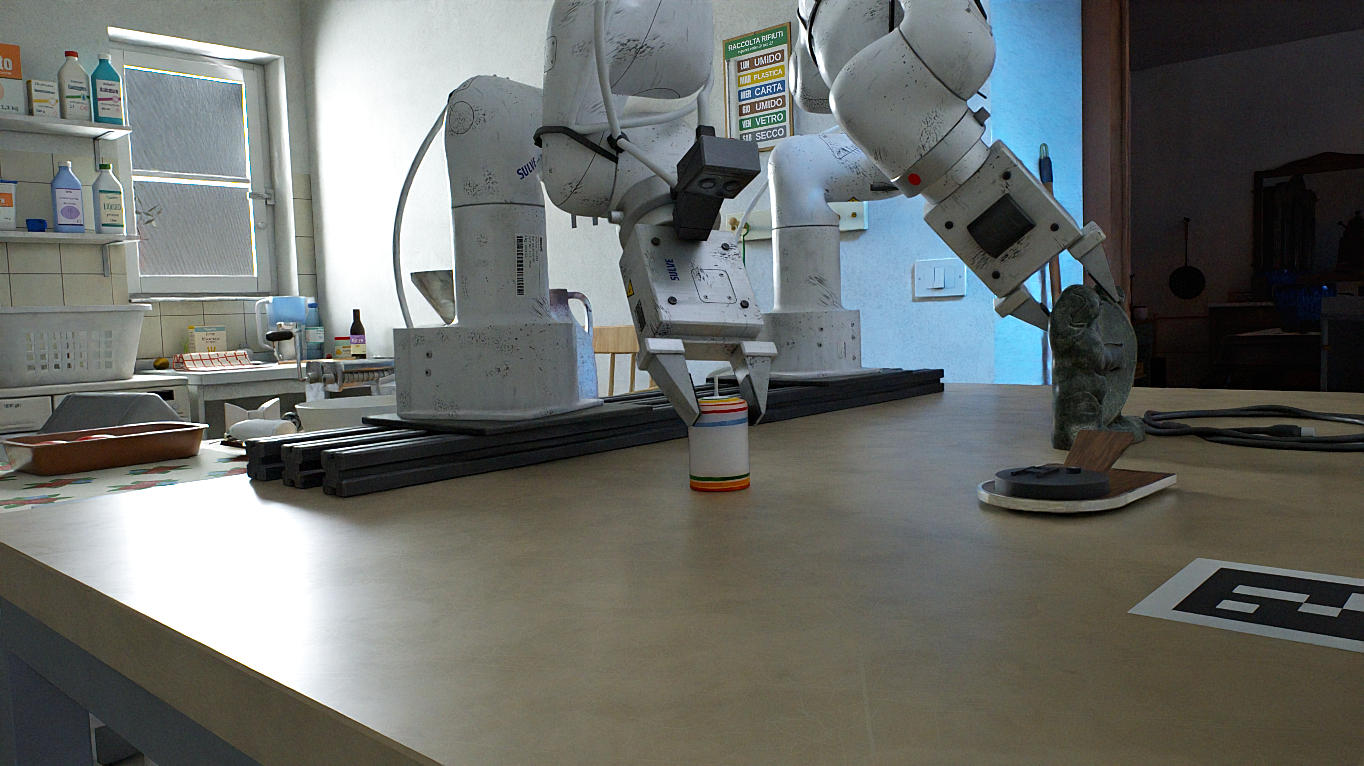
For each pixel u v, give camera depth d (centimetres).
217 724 35.6
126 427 196.5
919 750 25.6
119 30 341.2
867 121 71.4
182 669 37.5
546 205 292.4
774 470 70.4
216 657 35.2
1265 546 44.6
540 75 289.8
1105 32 225.6
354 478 65.9
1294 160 676.0
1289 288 448.5
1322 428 81.5
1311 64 665.0
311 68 383.3
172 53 367.8
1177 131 725.1
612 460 78.0
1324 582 38.8
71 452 171.6
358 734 28.4
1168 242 735.1
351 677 32.3
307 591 42.9
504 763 25.7
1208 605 36.4
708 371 253.2
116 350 297.6
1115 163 229.5
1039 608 36.9
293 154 385.4
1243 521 49.6
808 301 112.8
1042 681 29.9
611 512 57.6
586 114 69.2
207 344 353.5
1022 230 72.1
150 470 173.5
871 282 218.0
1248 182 696.1
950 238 74.7
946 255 205.1
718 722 27.7
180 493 69.8
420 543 51.4
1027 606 37.2
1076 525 50.1
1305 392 110.3
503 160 79.0
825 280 113.0
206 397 309.1
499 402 78.2
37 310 278.2
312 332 362.5
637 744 26.5
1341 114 655.6
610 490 64.8
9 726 61.1
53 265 326.2
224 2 364.8
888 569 43.1
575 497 62.8
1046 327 76.8
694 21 71.3
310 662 33.9
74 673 50.7
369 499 64.7
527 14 291.7
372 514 59.6
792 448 81.0
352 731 28.7
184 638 37.3
